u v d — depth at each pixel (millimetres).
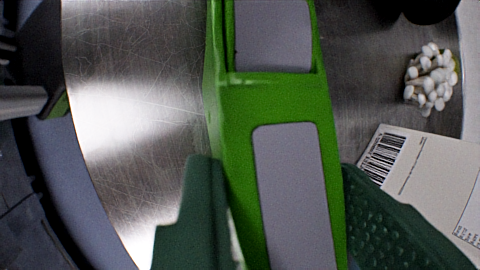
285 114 62
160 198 145
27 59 507
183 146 144
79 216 922
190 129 143
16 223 478
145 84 129
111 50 118
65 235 903
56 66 565
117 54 120
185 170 54
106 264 1013
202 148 148
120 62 122
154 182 142
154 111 134
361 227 51
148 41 124
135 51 123
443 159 104
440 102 146
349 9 162
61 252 741
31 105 472
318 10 153
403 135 157
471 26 142
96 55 115
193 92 139
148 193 142
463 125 202
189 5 127
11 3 546
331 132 66
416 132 143
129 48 122
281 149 60
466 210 66
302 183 59
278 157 59
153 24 123
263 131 60
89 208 937
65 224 897
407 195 120
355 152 191
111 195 134
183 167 146
